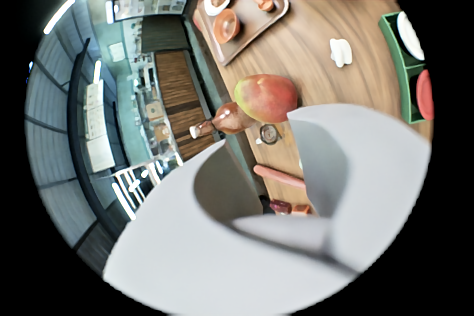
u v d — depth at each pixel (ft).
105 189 5.250
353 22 0.232
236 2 0.810
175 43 6.260
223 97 5.859
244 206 0.185
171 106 5.442
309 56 0.585
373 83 0.282
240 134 5.617
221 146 0.205
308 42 0.547
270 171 1.102
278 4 0.549
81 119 4.676
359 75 0.351
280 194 1.149
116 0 1.940
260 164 1.315
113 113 13.347
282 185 1.096
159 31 5.819
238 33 0.972
